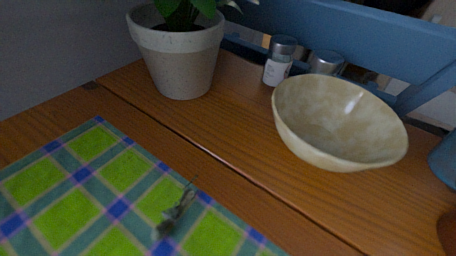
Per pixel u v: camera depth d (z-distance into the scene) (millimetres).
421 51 215
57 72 272
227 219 177
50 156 204
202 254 157
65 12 250
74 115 246
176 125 249
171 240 162
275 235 172
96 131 231
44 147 211
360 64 275
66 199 177
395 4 1134
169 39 203
